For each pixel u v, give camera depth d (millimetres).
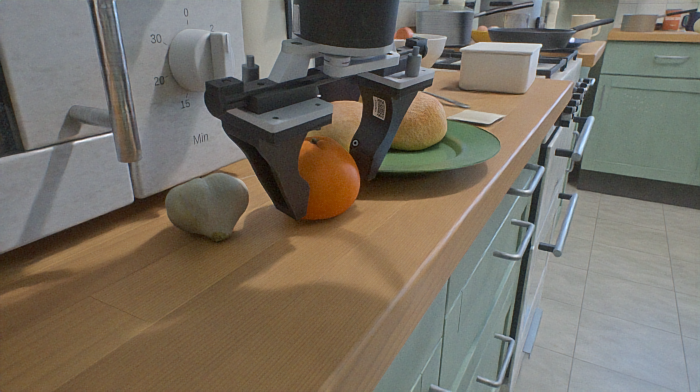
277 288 238
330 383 181
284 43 231
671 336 1622
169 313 219
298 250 275
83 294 233
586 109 3214
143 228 300
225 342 200
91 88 262
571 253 2148
